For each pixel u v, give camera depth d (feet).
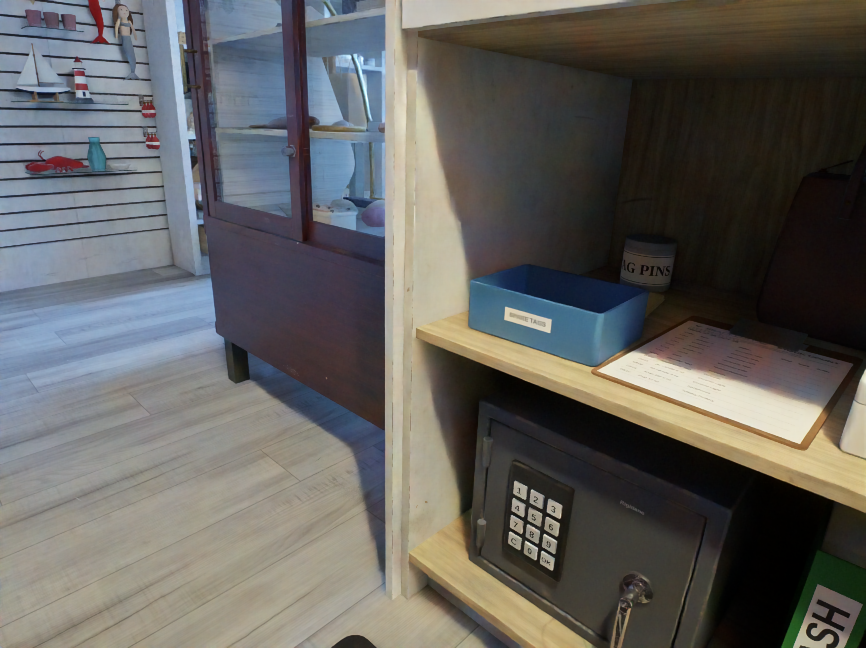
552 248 3.251
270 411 5.079
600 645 2.423
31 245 8.336
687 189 3.363
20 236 8.200
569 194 3.233
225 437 4.635
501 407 2.530
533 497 2.450
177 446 4.479
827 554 1.726
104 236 9.087
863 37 1.668
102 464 4.202
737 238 3.231
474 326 2.518
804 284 2.556
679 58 2.384
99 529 3.532
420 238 2.411
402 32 2.122
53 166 7.982
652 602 2.187
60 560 3.263
